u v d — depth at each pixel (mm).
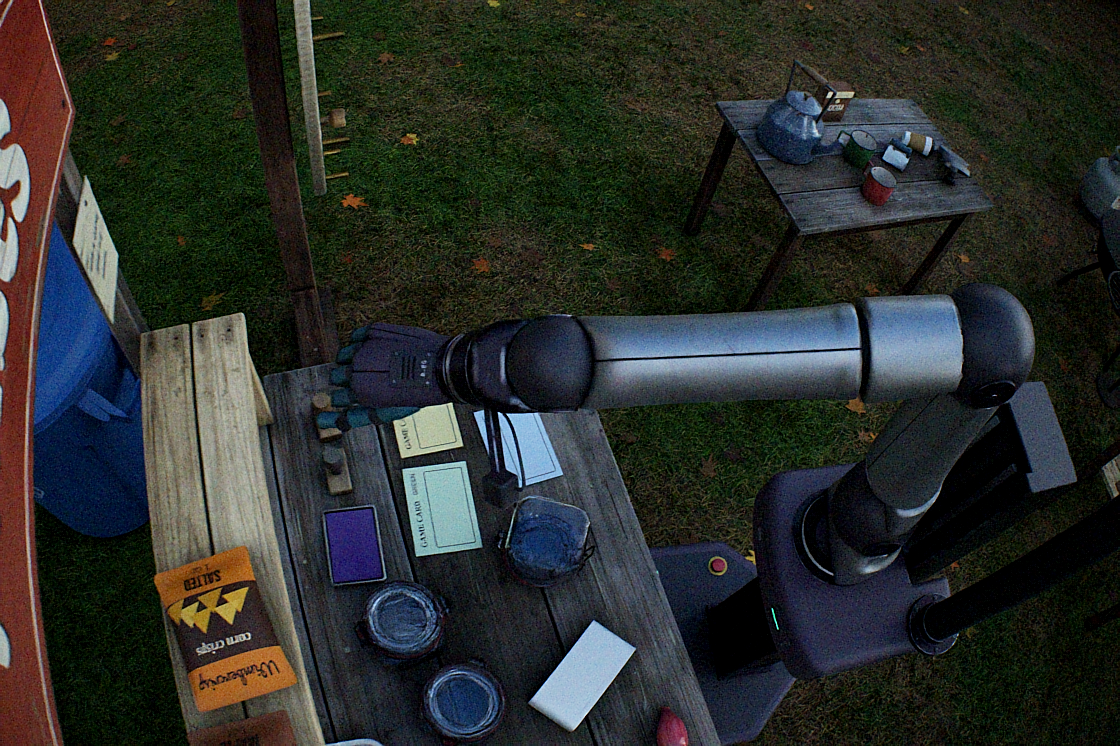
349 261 2345
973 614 740
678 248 2539
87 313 1295
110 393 1416
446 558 989
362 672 886
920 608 856
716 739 886
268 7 1014
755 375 544
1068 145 3496
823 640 832
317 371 1116
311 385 1102
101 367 1331
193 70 2807
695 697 918
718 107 2138
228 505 727
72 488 1448
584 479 1078
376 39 3003
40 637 340
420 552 986
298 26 762
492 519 1028
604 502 1062
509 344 613
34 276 460
